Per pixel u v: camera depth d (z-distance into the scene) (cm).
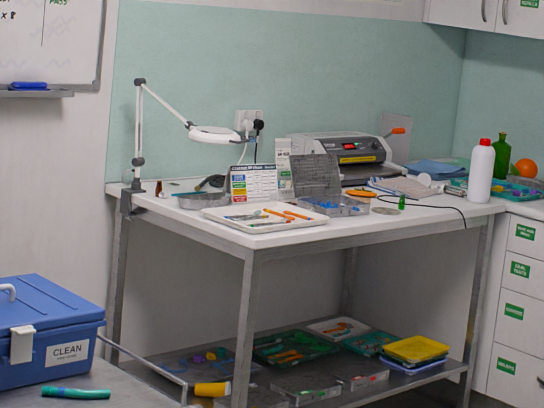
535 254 386.2
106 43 337.1
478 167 383.1
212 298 390.7
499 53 466.4
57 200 333.3
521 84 459.0
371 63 433.5
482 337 402.9
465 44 478.8
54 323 186.7
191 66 363.9
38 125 323.6
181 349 376.4
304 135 398.5
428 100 466.0
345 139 400.9
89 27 330.1
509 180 429.6
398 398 422.8
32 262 330.1
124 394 187.9
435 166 436.2
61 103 328.4
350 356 389.9
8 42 310.0
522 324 390.5
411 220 348.5
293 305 424.4
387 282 434.7
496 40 467.4
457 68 477.8
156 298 370.6
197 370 357.6
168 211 322.3
